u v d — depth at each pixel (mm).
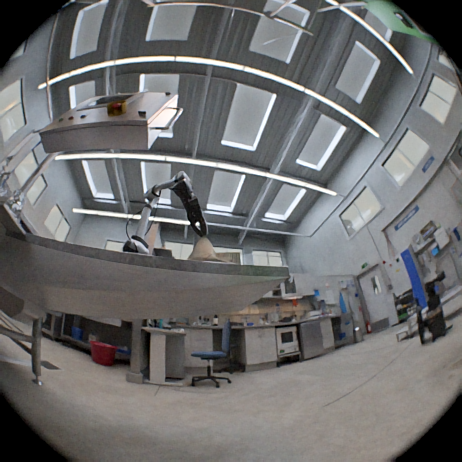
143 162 5995
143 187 7011
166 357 1970
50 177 4132
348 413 430
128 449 190
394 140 3463
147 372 1601
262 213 8791
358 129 4792
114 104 452
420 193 2799
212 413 795
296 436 383
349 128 4708
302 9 1558
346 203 5978
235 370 2723
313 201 8128
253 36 2632
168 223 9189
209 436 465
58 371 647
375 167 4477
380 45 1618
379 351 1435
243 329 3027
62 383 494
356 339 3057
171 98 681
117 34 1750
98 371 1232
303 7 1452
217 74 3696
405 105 2537
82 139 466
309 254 8102
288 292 4330
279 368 2474
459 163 1242
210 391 1371
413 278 2588
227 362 3041
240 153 6031
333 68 3138
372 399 445
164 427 498
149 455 200
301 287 4172
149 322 1911
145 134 518
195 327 2749
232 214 8666
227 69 3574
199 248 680
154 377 1447
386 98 3219
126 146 542
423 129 2194
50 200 4410
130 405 679
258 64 3426
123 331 2856
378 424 188
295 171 6731
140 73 3172
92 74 2712
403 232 3432
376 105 3766
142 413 611
